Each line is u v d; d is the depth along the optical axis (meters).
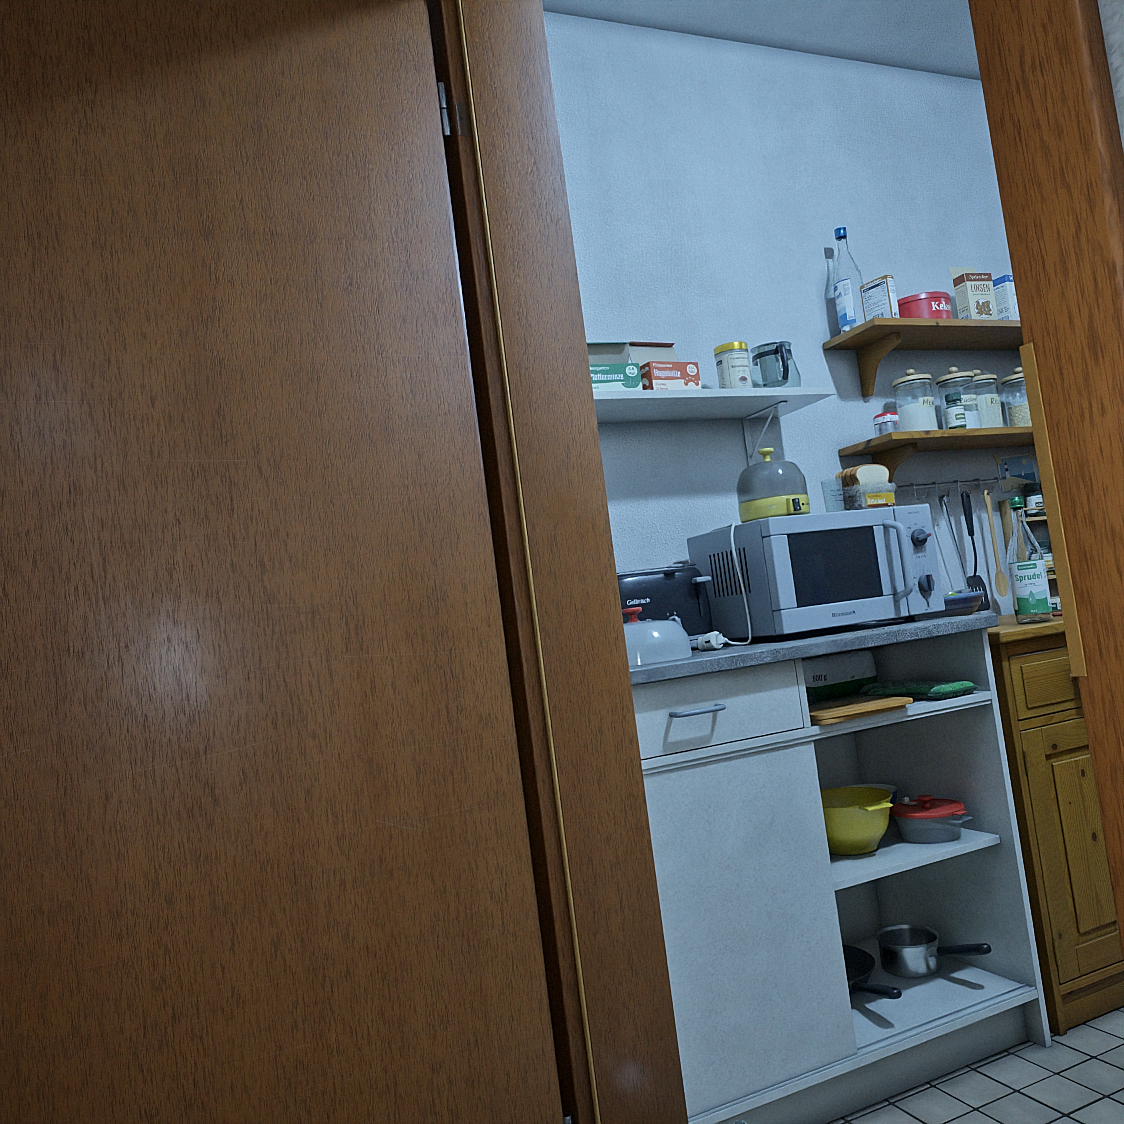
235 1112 1.054
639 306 2.280
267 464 1.147
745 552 1.985
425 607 1.204
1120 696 0.471
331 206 1.214
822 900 1.755
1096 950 2.022
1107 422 0.464
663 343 2.149
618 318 2.254
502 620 1.366
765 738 1.735
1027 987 1.941
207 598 1.103
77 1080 0.999
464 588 1.228
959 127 2.787
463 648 1.218
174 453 1.106
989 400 2.531
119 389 1.090
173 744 1.071
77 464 1.064
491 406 1.288
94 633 1.052
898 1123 1.718
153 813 1.055
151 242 1.122
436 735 1.192
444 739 1.195
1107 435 0.464
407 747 1.175
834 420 2.479
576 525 1.306
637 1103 1.248
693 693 1.685
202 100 1.164
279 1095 1.074
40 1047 0.989
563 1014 1.239
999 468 2.694
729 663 1.687
